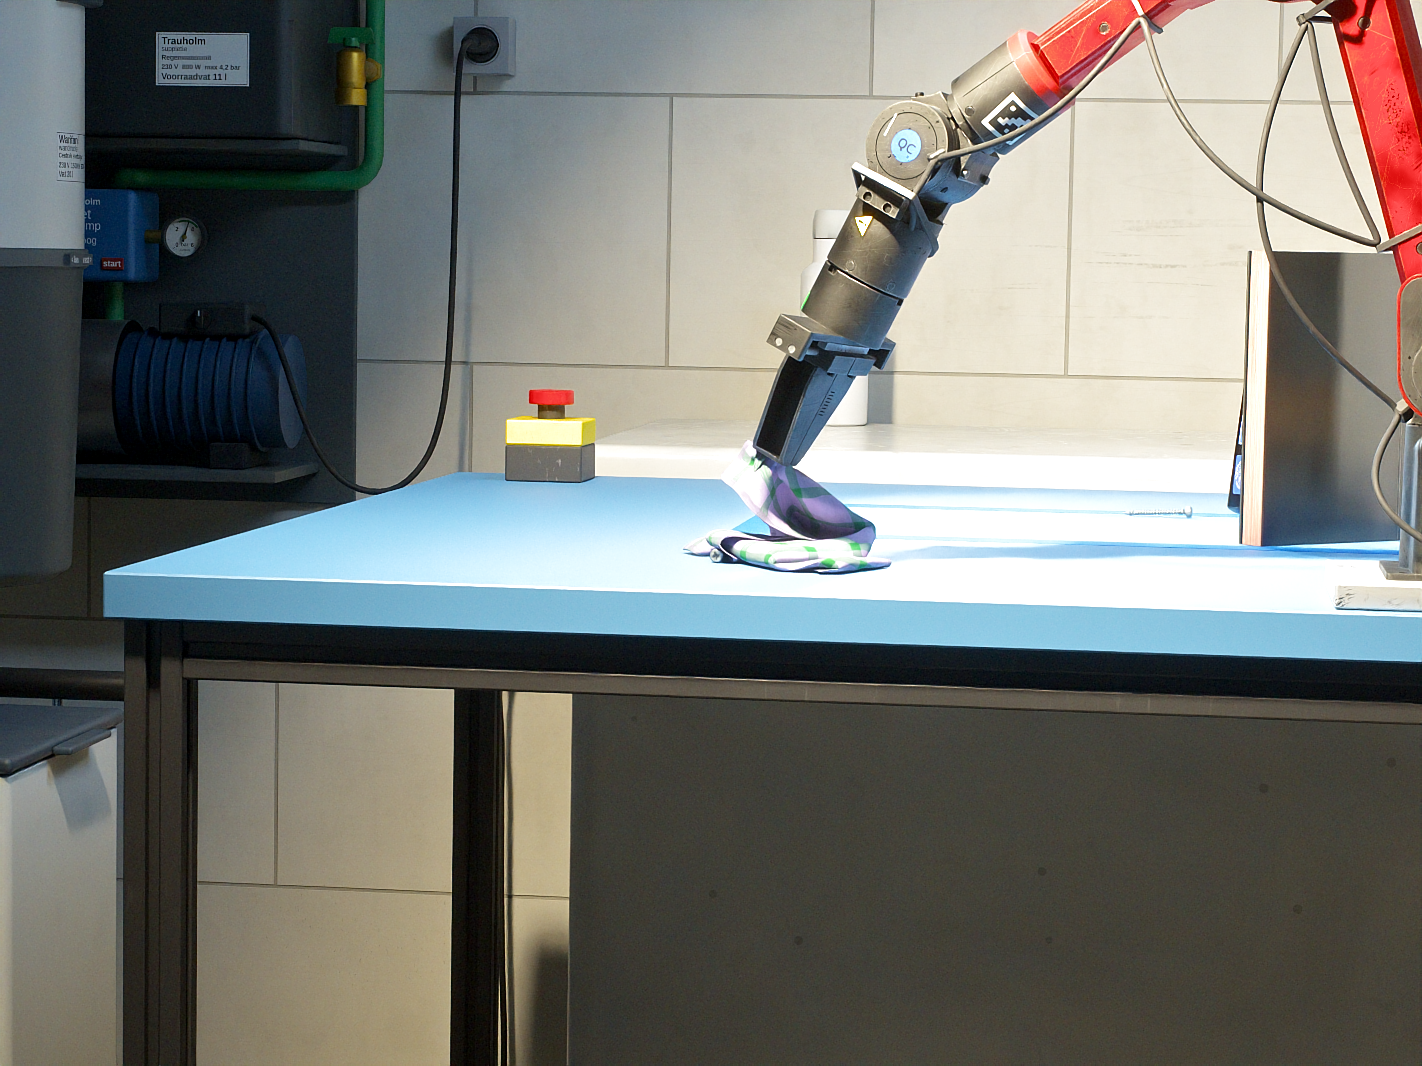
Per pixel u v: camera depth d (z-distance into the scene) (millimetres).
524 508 2605
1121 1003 3044
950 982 3062
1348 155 3571
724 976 3089
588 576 2068
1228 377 3606
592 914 3101
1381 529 2435
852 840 3064
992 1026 3061
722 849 3080
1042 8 3600
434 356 3717
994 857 3048
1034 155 3614
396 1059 3788
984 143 2054
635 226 3676
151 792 2068
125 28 3481
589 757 3090
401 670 2030
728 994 3090
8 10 3175
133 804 2062
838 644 1990
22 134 3196
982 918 3054
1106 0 2053
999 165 3620
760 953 3083
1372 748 2996
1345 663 1947
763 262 3661
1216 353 3606
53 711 2923
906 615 1972
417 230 3708
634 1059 3107
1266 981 3025
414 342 3718
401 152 3703
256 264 3722
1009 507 2706
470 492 2766
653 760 3082
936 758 3047
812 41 3635
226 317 3569
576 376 3698
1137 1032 3044
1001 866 3048
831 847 3067
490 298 3703
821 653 1991
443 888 3765
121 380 3569
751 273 3664
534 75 3677
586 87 3671
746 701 3066
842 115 3637
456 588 2011
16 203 3197
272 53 3464
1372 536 2430
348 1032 3793
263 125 3471
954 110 2099
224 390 3554
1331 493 2404
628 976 3101
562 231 3687
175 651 2050
